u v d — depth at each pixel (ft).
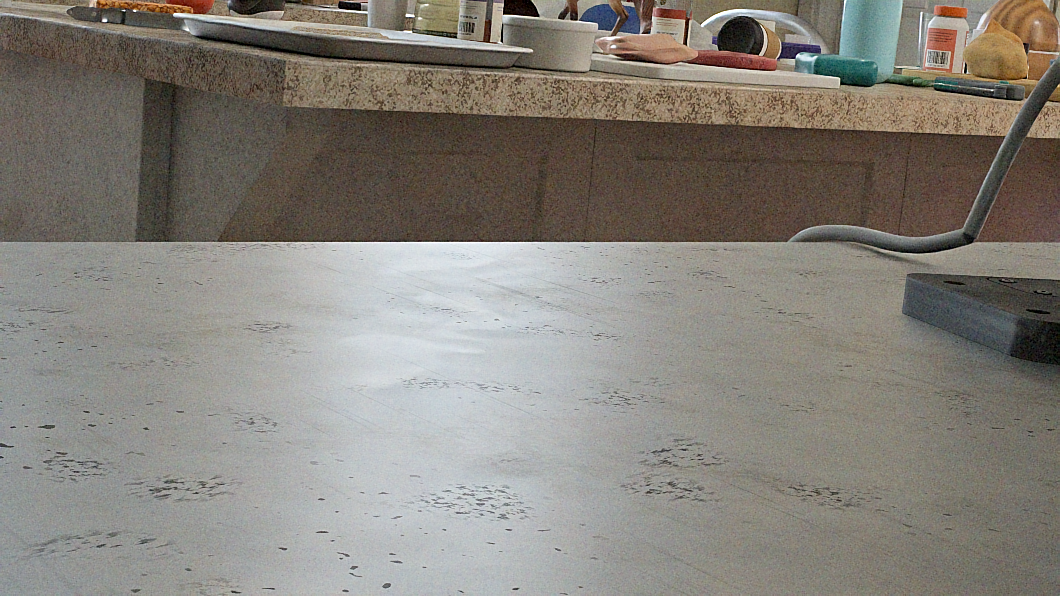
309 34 4.915
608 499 0.908
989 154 8.134
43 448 0.905
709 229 7.191
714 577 0.799
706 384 1.211
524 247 1.788
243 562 0.759
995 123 6.559
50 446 0.910
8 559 0.736
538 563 0.795
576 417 1.080
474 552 0.802
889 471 1.020
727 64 6.156
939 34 8.285
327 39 4.886
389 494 0.881
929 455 1.067
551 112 5.299
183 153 5.591
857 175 7.663
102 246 1.552
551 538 0.834
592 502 0.900
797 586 0.797
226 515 0.822
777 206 7.402
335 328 1.285
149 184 5.621
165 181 5.671
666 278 1.671
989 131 6.546
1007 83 6.846
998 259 2.052
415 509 0.860
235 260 1.543
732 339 1.388
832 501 0.944
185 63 5.161
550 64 5.474
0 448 0.898
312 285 1.455
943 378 1.311
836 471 1.008
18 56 6.294
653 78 5.631
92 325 1.217
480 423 1.043
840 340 1.429
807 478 0.987
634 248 1.857
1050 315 1.439
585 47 5.520
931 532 0.903
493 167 6.478
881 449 1.071
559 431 1.041
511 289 1.527
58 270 1.415
